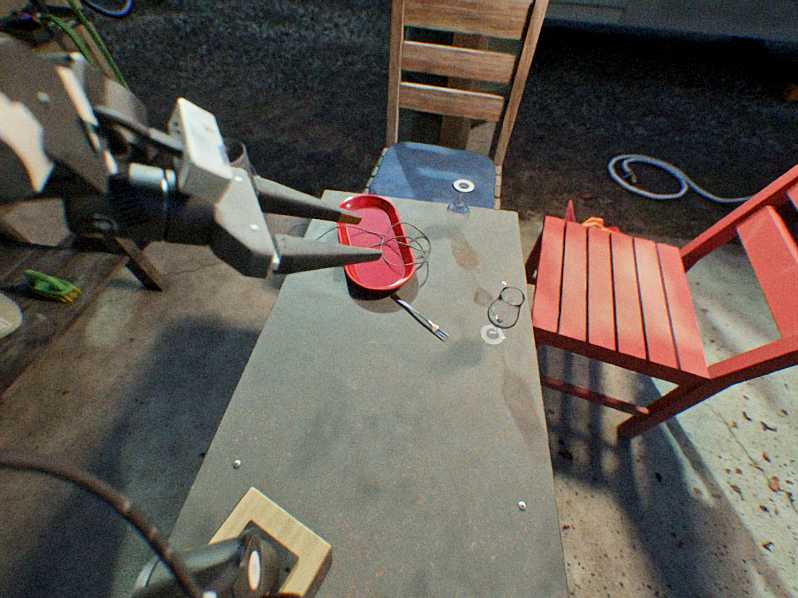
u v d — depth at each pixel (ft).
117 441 3.256
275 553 1.249
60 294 3.299
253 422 1.602
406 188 3.308
